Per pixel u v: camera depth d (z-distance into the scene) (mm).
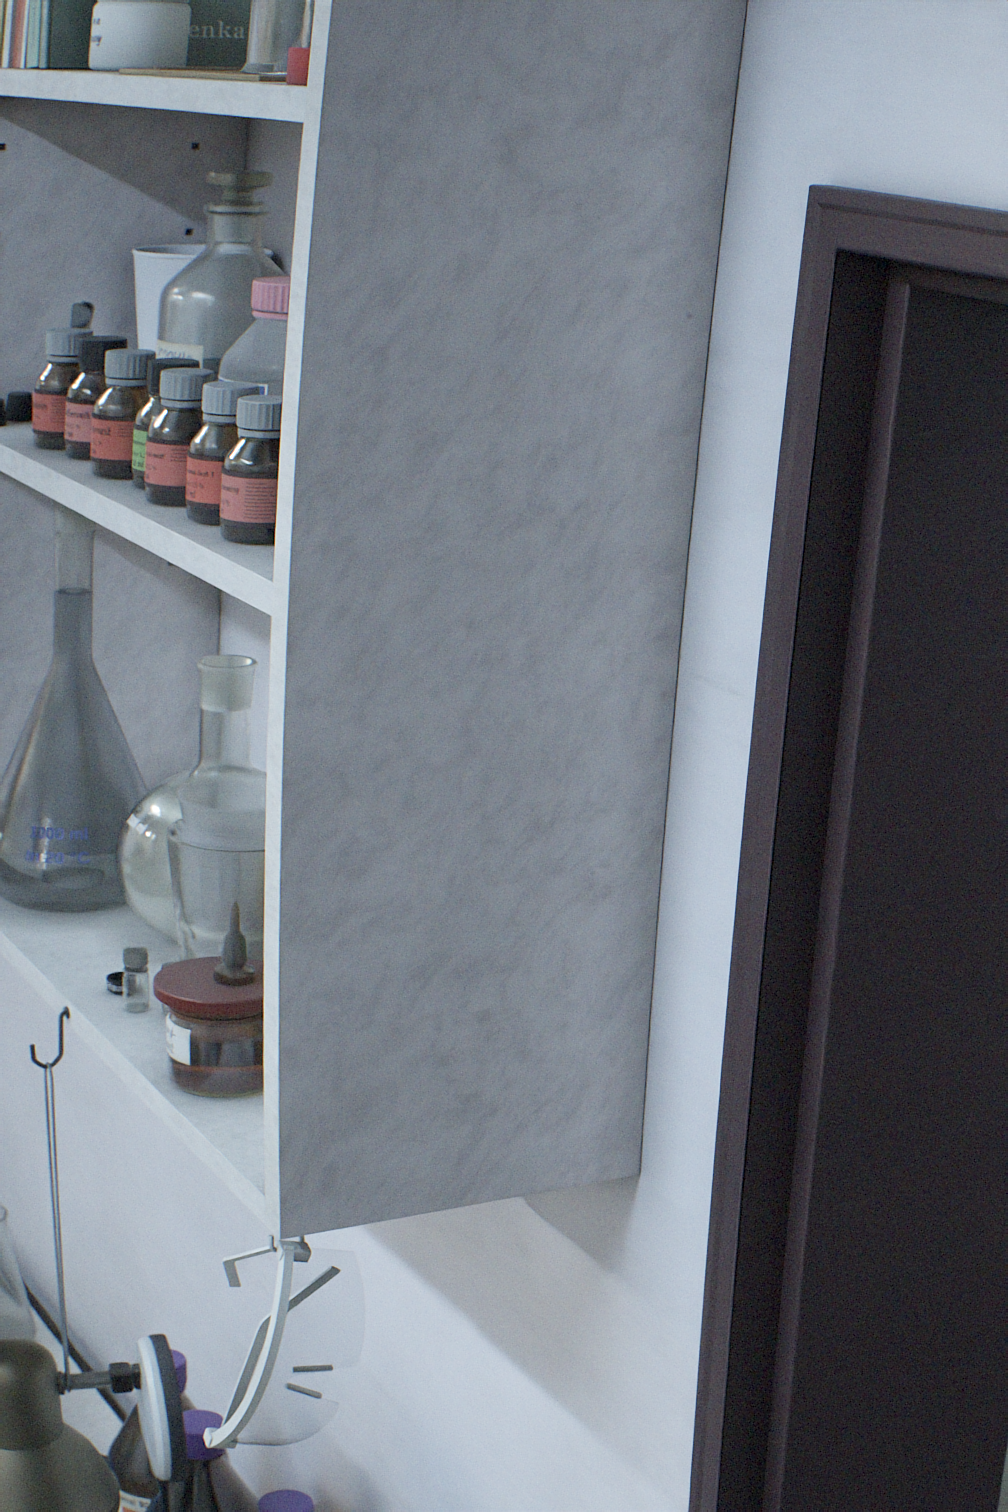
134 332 1609
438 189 1086
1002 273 1005
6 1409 1538
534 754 1235
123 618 1688
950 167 1038
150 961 1549
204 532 1237
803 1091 1263
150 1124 2013
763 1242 1290
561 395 1165
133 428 1346
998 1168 1344
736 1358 1311
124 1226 2117
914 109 1050
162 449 1280
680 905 1297
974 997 1287
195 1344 2020
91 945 1565
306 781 1168
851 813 1197
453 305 1114
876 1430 1370
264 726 1693
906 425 1127
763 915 1218
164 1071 1395
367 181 1065
